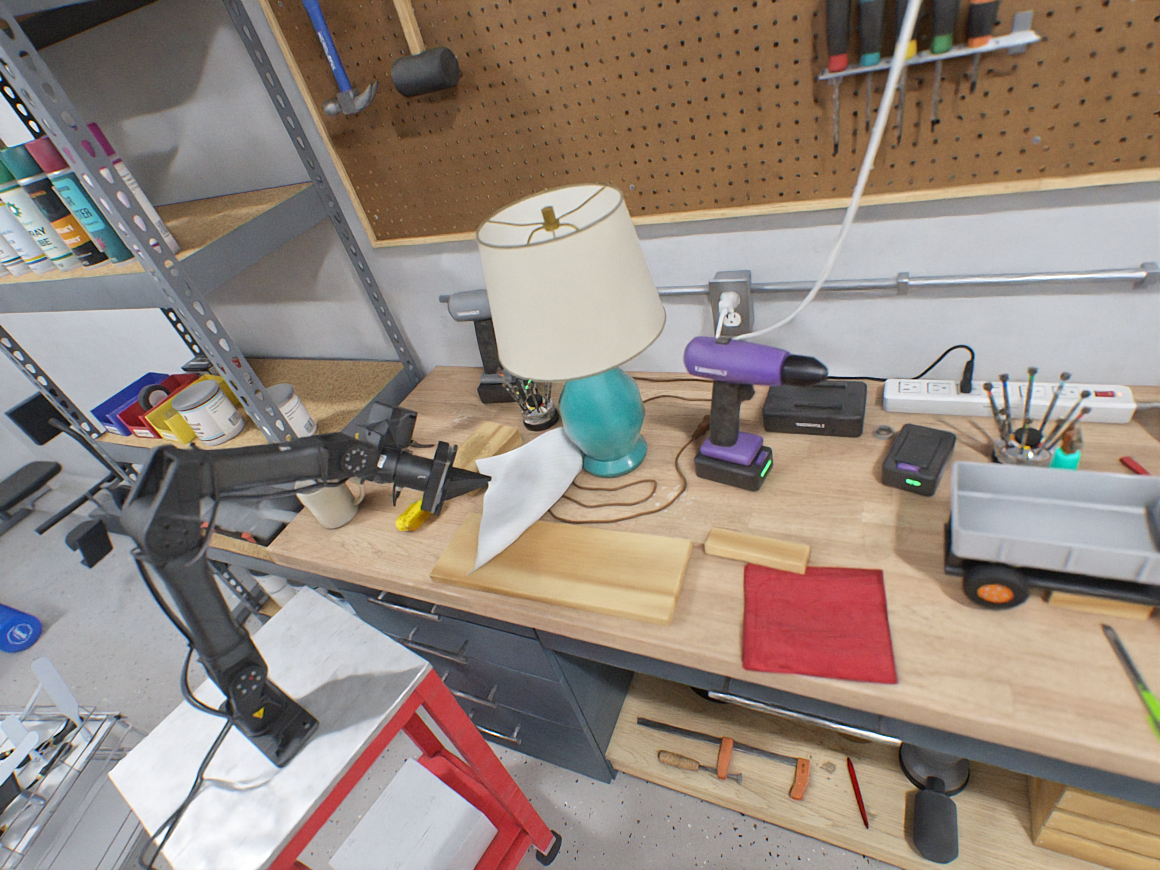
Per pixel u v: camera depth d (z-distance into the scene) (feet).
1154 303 2.886
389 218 4.241
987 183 2.763
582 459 3.642
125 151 4.956
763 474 3.210
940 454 2.935
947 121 2.672
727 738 4.429
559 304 2.675
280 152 4.339
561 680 3.860
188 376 5.480
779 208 3.160
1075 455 2.395
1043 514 2.374
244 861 2.606
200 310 6.037
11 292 4.163
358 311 5.131
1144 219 2.695
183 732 3.191
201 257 3.508
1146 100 2.385
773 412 3.441
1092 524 2.293
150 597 8.425
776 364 2.694
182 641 7.624
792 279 3.493
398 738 5.902
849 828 3.877
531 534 3.296
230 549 6.033
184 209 4.650
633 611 2.768
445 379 4.953
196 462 2.438
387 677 3.140
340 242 4.688
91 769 6.360
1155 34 2.261
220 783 2.914
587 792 5.107
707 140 3.105
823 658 2.397
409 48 3.394
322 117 3.912
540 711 4.300
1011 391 3.166
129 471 5.775
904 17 2.397
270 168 4.473
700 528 3.121
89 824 5.882
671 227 3.571
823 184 3.030
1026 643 2.309
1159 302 2.876
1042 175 2.667
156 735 3.218
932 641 2.400
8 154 3.400
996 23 2.468
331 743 2.931
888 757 4.124
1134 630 2.251
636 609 2.772
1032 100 2.517
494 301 2.867
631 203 3.483
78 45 4.417
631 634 2.753
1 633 7.947
